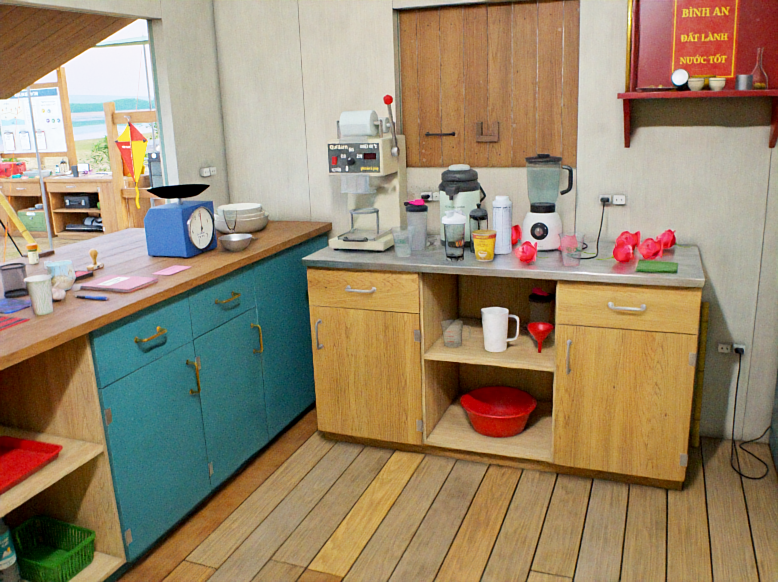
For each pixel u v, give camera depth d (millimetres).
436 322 3096
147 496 2380
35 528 2378
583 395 2725
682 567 2292
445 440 3049
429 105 3336
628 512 2619
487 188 3240
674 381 2583
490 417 2978
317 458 3127
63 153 9119
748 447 3046
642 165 2971
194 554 2473
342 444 3247
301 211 3621
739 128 2798
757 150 2794
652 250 2731
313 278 3028
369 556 2433
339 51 3328
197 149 3468
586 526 2546
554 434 2810
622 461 2735
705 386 3109
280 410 3228
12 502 1878
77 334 2003
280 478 2969
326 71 3377
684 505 2642
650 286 2529
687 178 2919
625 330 2602
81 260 2877
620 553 2383
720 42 2729
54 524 2394
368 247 3059
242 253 2884
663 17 2781
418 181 3352
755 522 2509
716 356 3059
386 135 3196
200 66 3444
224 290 2748
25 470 1987
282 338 3207
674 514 2588
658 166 2949
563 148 3164
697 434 3059
